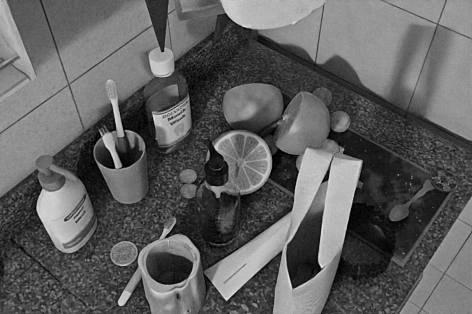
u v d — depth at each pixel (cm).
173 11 87.4
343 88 99.9
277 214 83.3
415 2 84.7
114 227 82.0
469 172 87.9
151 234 81.2
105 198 85.3
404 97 98.3
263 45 107.5
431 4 83.2
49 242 80.5
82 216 76.3
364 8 91.7
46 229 75.6
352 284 76.1
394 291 75.4
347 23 96.2
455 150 90.8
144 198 85.2
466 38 82.9
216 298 74.9
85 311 73.9
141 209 84.0
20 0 63.7
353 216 81.5
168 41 90.3
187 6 58.0
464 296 124.0
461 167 88.6
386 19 90.3
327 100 94.5
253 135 81.8
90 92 81.4
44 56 70.8
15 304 74.6
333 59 103.9
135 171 78.3
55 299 75.0
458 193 85.4
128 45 82.9
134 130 92.2
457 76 88.3
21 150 76.0
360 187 85.7
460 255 115.9
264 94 85.9
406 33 89.4
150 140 92.6
